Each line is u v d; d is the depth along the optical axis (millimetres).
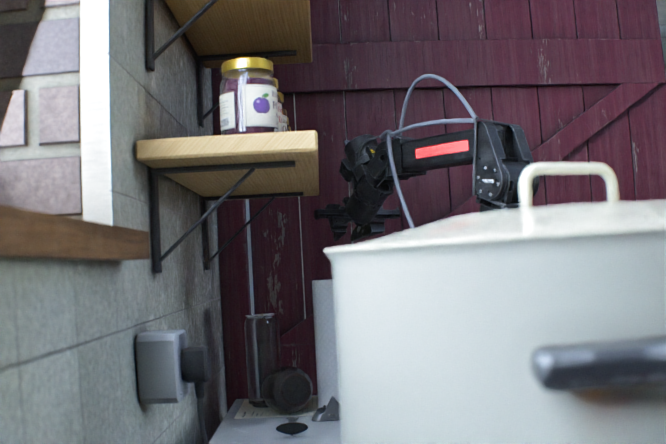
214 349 1634
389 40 1903
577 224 446
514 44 1896
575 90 1918
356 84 1873
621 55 1908
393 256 483
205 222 1554
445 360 455
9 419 542
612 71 1905
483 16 1917
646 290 414
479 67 1889
